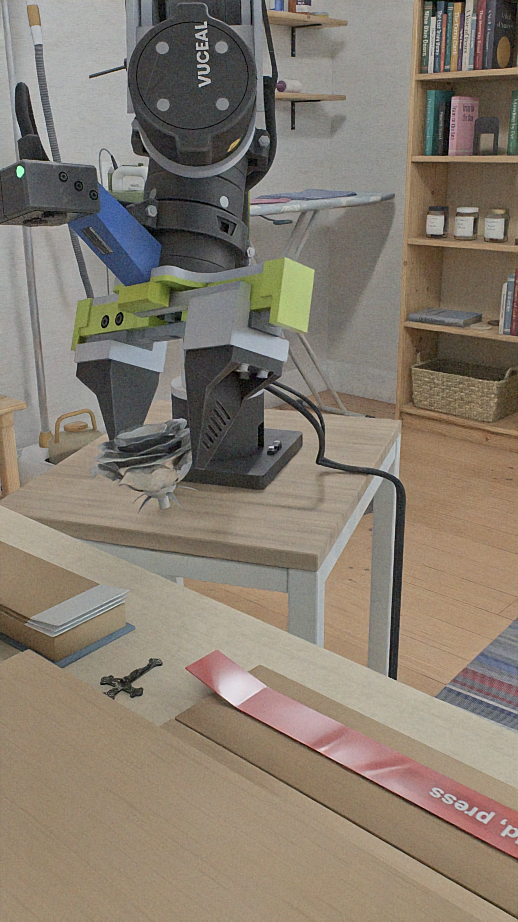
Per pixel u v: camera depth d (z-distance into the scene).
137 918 0.226
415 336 3.664
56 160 2.770
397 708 0.421
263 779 0.373
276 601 2.341
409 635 2.174
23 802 0.266
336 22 3.542
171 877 0.238
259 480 0.853
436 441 3.549
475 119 3.324
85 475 0.899
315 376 4.205
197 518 0.794
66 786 0.272
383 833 0.343
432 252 3.618
